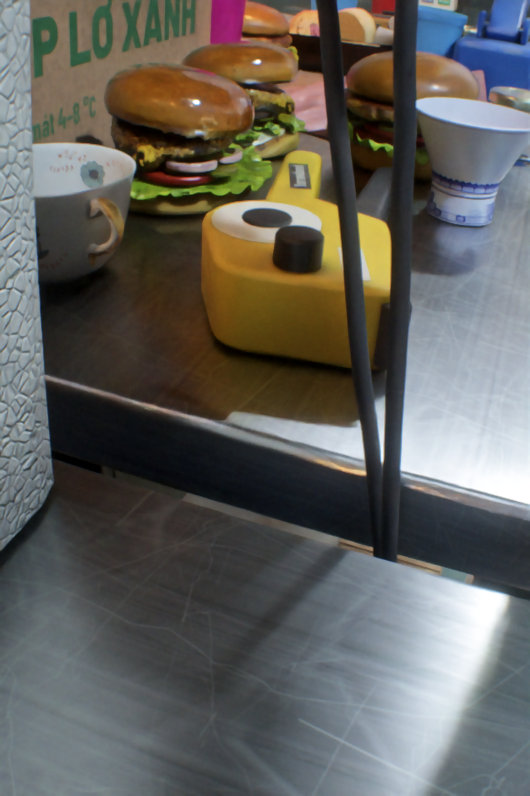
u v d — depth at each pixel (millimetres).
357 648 204
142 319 351
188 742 177
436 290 399
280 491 291
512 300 396
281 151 581
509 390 320
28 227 193
